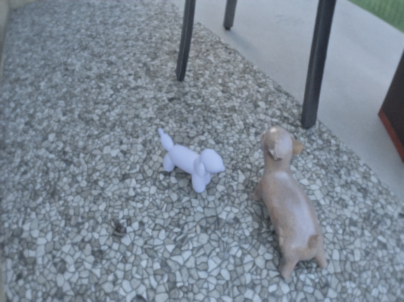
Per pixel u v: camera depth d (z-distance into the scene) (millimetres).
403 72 911
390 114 1007
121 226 673
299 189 668
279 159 671
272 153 674
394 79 973
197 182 776
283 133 673
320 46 839
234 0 1414
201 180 777
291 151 668
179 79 1142
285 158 667
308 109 955
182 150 784
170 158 804
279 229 644
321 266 652
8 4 1828
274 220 660
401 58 919
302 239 603
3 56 1325
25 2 1956
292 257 616
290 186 673
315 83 911
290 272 635
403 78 913
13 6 1906
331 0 755
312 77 893
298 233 608
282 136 668
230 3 1420
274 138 673
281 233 637
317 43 829
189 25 1011
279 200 659
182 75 1136
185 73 1136
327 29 812
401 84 927
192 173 779
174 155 786
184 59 1094
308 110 958
